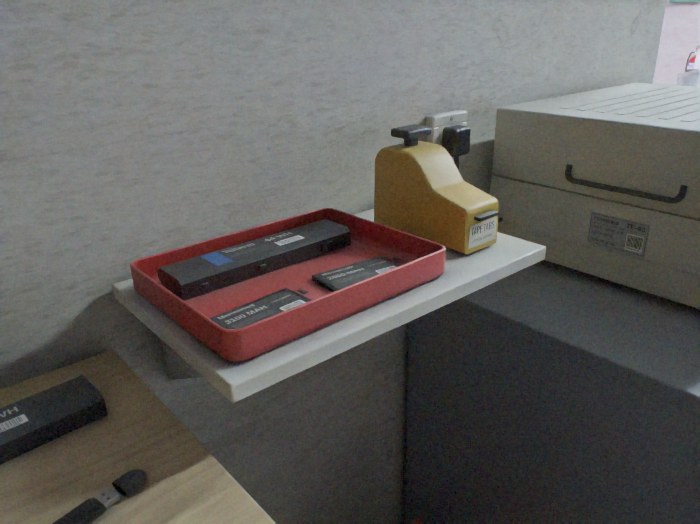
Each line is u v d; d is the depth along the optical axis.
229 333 0.434
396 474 1.027
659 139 0.709
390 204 0.697
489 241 0.650
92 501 0.399
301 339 0.479
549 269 0.882
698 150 0.680
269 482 0.826
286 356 0.455
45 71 0.502
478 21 0.833
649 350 0.667
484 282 0.594
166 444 0.464
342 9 0.679
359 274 0.576
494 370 0.795
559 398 0.724
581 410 0.703
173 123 0.588
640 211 0.750
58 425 0.469
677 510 0.642
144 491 0.418
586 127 0.775
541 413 0.752
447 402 0.887
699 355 0.656
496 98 0.909
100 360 0.580
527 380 0.755
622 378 0.646
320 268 0.605
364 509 0.995
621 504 0.696
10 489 0.423
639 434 0.652
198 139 0.610
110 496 0.405
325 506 0.923
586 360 0.675
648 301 0.779
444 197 0.630
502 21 0.866
